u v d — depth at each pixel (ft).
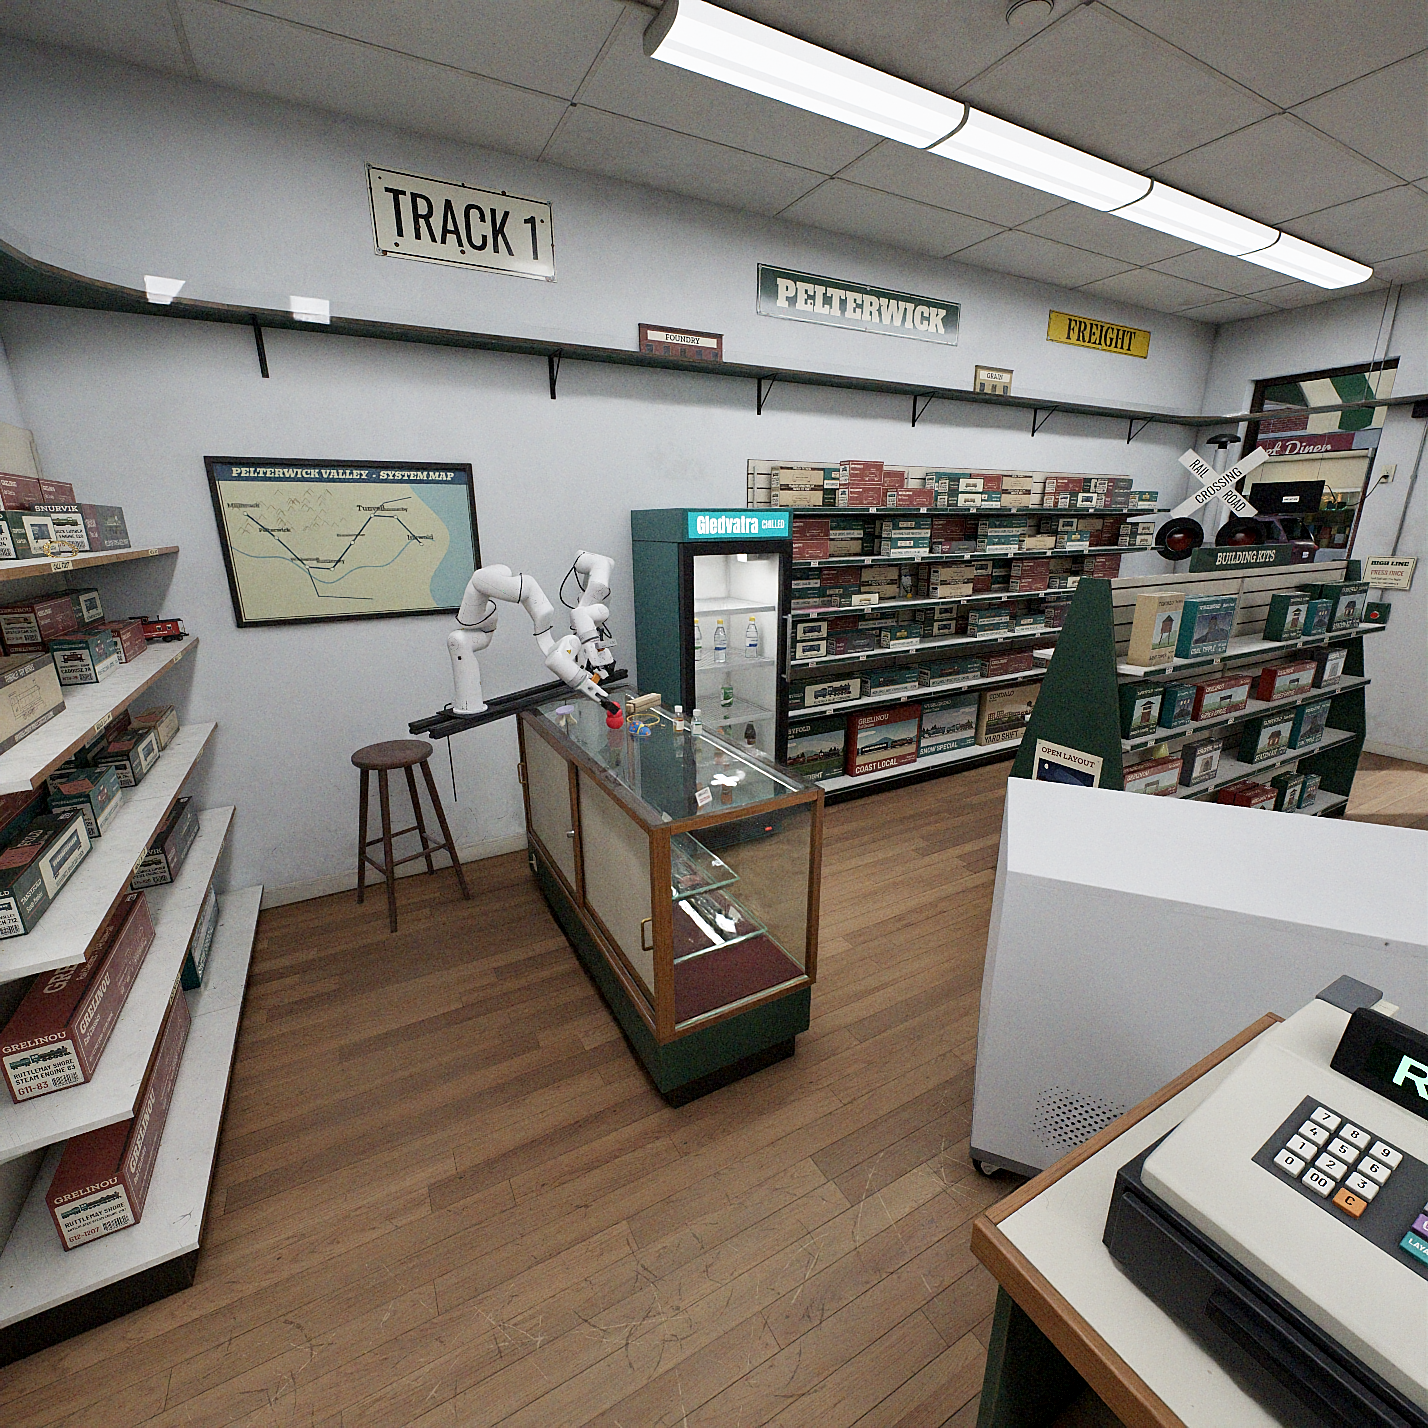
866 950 8.923
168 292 7.932
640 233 10.310
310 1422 4.258
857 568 13.417
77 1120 4.466
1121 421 16.835
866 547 13.390
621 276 10.327
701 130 8.732
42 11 6.564
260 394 8.574
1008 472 15.286
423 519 9.795
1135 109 8.339
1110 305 15.651
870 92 7.610
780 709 11.340
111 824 6.027
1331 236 12.152
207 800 9.360
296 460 8.862
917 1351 4.602
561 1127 6.347
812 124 8.619
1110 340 15.914
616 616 11.620
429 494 9.754
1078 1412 3.015
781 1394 4.382
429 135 8.767
